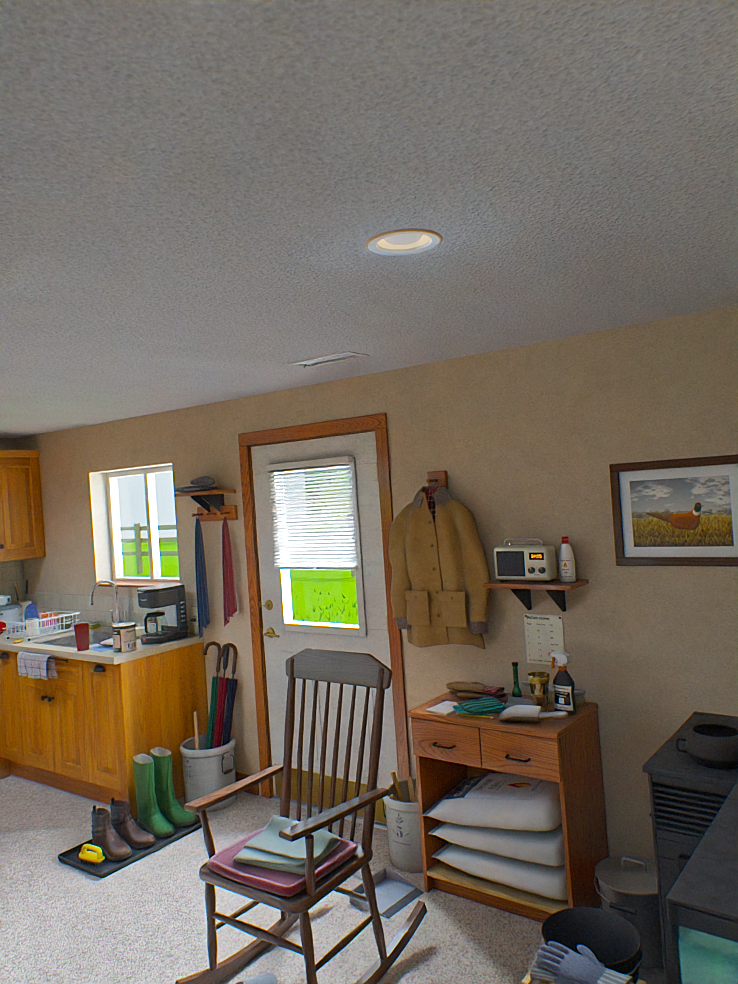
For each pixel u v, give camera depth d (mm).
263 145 1305
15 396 3860
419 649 3750
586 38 1060
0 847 4035
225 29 985
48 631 5142
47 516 5712
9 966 2980
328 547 4057
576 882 2921
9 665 4955
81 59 1031
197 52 1030
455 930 2990
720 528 2894
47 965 2965
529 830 3053
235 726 4570
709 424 2912
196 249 1810
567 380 3240
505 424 3421
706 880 990
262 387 4089
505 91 1183
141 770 4082
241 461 4427
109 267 1904
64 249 1756
